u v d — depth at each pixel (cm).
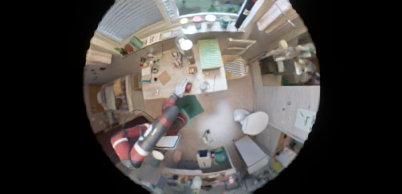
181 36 53.9
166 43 66.9
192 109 148.6
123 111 102.6
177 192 76.6
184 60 78.3
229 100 150.3
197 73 77.8
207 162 115.5
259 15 33.9
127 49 45.8
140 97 138.9
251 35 64.5
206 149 146.1
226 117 149.1
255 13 33.1
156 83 77.5
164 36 52.5
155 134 26.1
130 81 113.8
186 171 81.0
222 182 68.0
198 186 49.3
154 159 133.0
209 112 149.6
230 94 150.7
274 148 71.1
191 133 147.9
